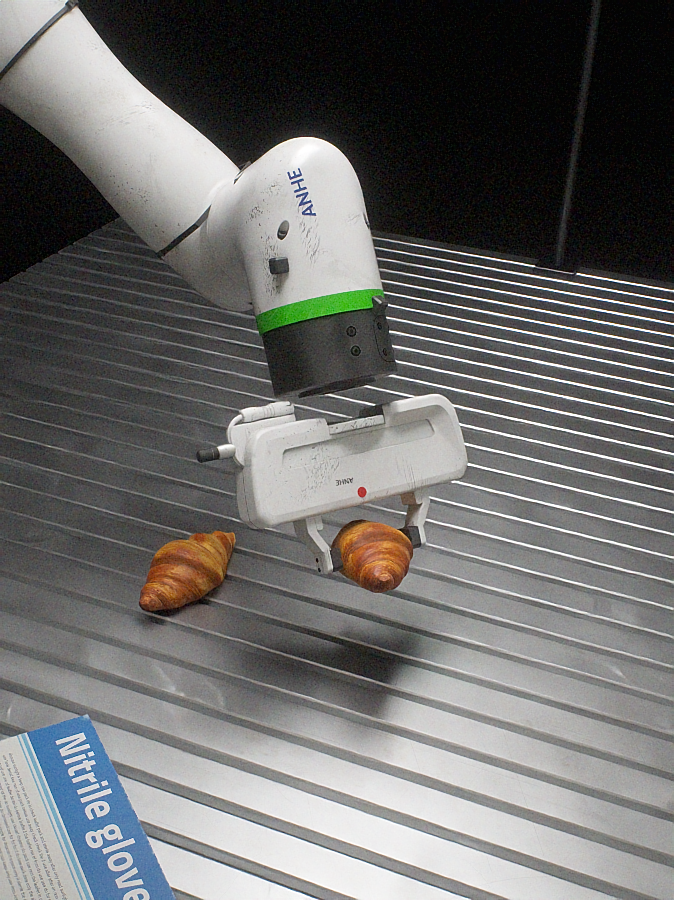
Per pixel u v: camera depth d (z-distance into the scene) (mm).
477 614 1024
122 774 856
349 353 866
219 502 1159
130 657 954
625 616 1028
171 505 1158
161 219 965
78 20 933
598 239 4300
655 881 781
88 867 694
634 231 4393
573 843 806
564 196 1680
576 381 1427
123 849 707
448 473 940
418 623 1008
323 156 867
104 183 966
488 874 780
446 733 893
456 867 784
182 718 895
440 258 1770
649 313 1620
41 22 907
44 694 914
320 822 813
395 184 4770
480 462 1249
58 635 974
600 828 819
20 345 1448
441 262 1755
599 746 888
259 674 942
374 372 875
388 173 4897
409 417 923
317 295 861
